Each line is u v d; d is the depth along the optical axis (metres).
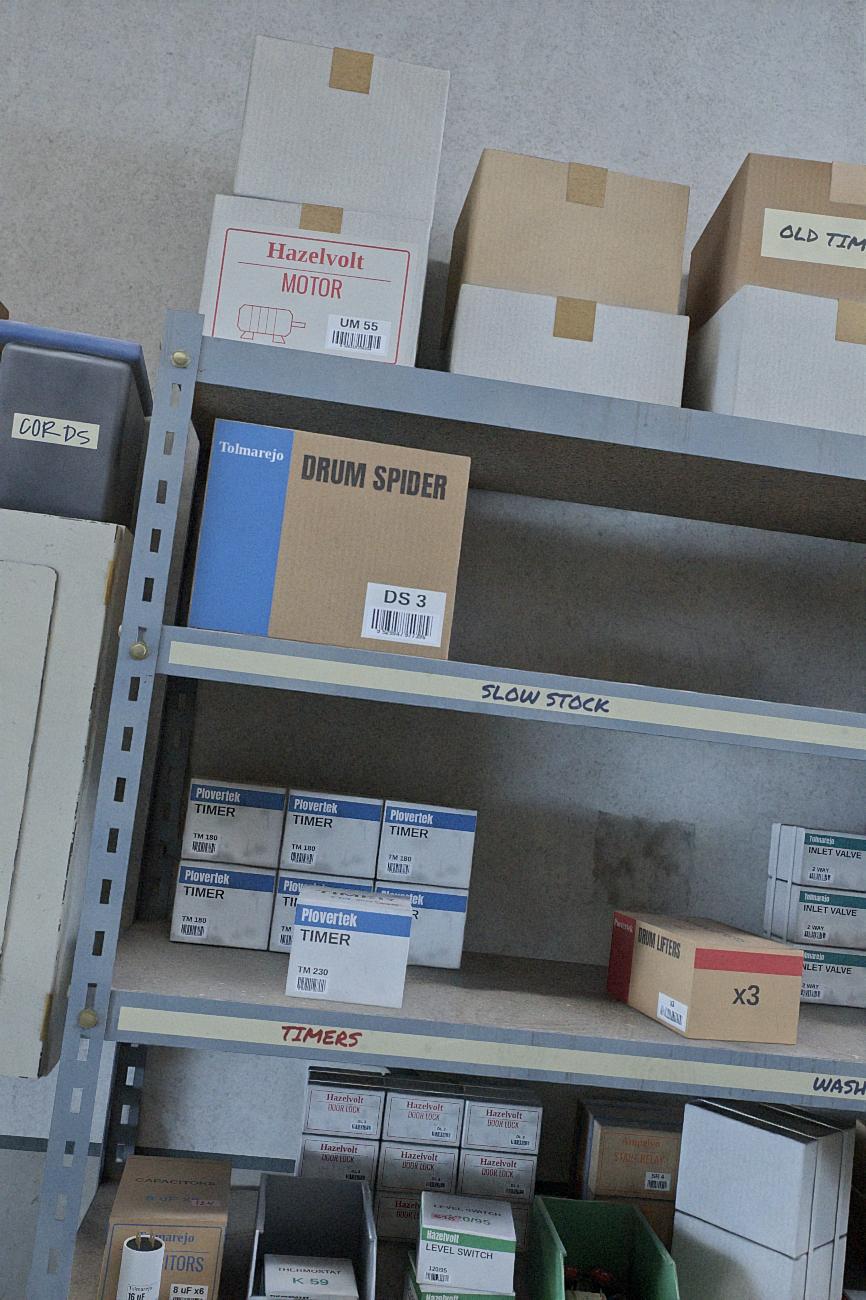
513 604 1.658
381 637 1.204
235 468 1.195
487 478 1.579
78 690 1.294
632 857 1.650
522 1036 1.171
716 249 1.518
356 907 1.200
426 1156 1.443
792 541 1.708
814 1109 1.651
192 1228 1.186
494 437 1.374
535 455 1.432
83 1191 1.541
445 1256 1.203
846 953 1.517
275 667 1.171
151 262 1.638
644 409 1.231
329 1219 1.346
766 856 1.670
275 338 1.334
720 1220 1.289
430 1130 1.448
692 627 1.683
